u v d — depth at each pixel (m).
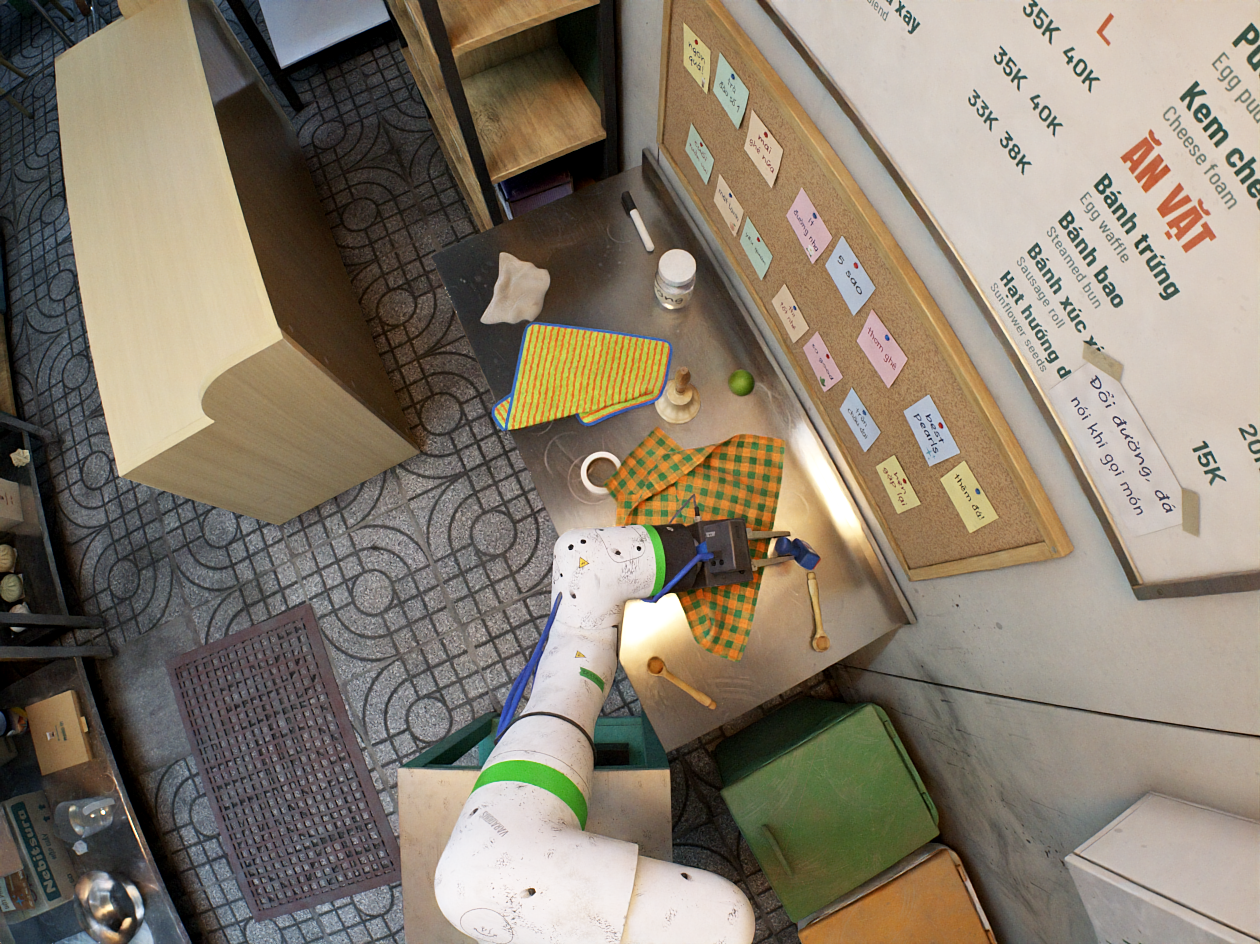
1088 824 0.812
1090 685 0.704
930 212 0.620
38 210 2.269
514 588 1.976
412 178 2.270
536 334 1.288
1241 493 0.407
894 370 0.827
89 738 1.657
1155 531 0.509
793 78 0.740
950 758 1.251
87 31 2.490
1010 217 0.523
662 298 1.272
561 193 1.617
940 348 0.705
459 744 1.413
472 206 2.132
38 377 2.110
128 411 1.305
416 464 2.052
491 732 1.746
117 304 1.360
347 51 2.408
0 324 2.068
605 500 1.224
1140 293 0.429
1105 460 0.537
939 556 0.931
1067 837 0.886
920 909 1.257
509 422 1.239
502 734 0.776
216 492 1.585
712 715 1.145
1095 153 0.410
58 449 2.052
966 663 1.014
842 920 1.255
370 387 1.774
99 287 1.370
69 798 1.618
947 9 0.465
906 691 1.344
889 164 0.637
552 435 1.248
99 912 1.520
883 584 1.179
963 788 1.245
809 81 0.714
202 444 1.352
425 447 2.063
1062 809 0.873
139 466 1.285
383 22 2.173
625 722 1.767
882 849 1.288
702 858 1.813
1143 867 0.537
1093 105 0.391
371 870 1.783
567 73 1.428
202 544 1.990
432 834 1.098
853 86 0.631
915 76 0.542
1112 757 0.705
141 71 1.514
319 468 1.783
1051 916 1.042
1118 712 0.666
